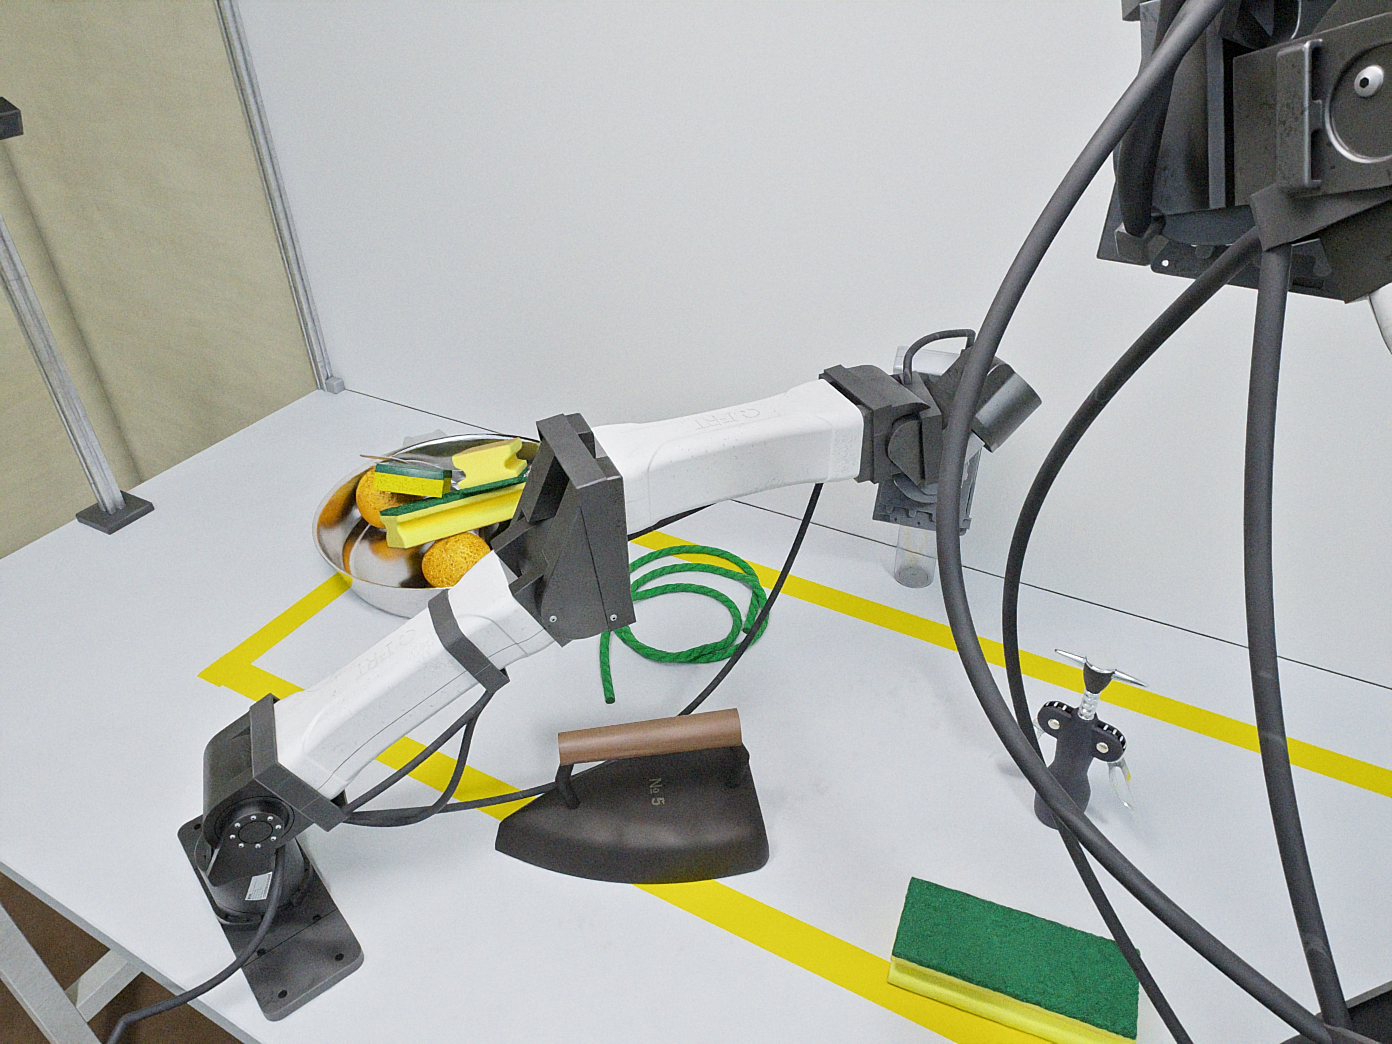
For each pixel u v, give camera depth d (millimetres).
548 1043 632
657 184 985
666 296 1050
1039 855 742
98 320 1924
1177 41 237
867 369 717
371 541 1085
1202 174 269
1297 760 814
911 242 886
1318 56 217
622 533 619
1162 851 743
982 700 274
